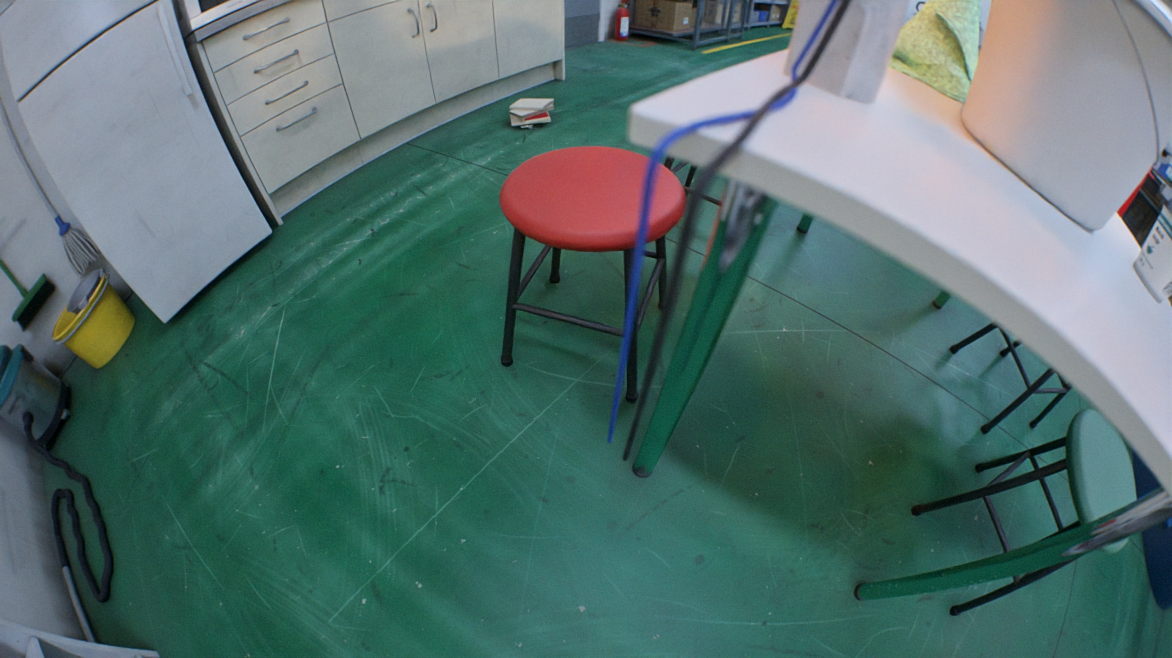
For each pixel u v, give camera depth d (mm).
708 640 639
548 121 1710
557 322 1056
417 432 874
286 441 840
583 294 1113
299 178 1339
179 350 980
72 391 843
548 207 619
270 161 1140
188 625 531
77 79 294
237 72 813
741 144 186
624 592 698
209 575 620
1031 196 226
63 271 776
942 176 205
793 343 1036
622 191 648
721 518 781
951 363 1011
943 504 679
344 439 854
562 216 606
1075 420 420
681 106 219
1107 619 413
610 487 819
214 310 1079
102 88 394
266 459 808
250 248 1188
